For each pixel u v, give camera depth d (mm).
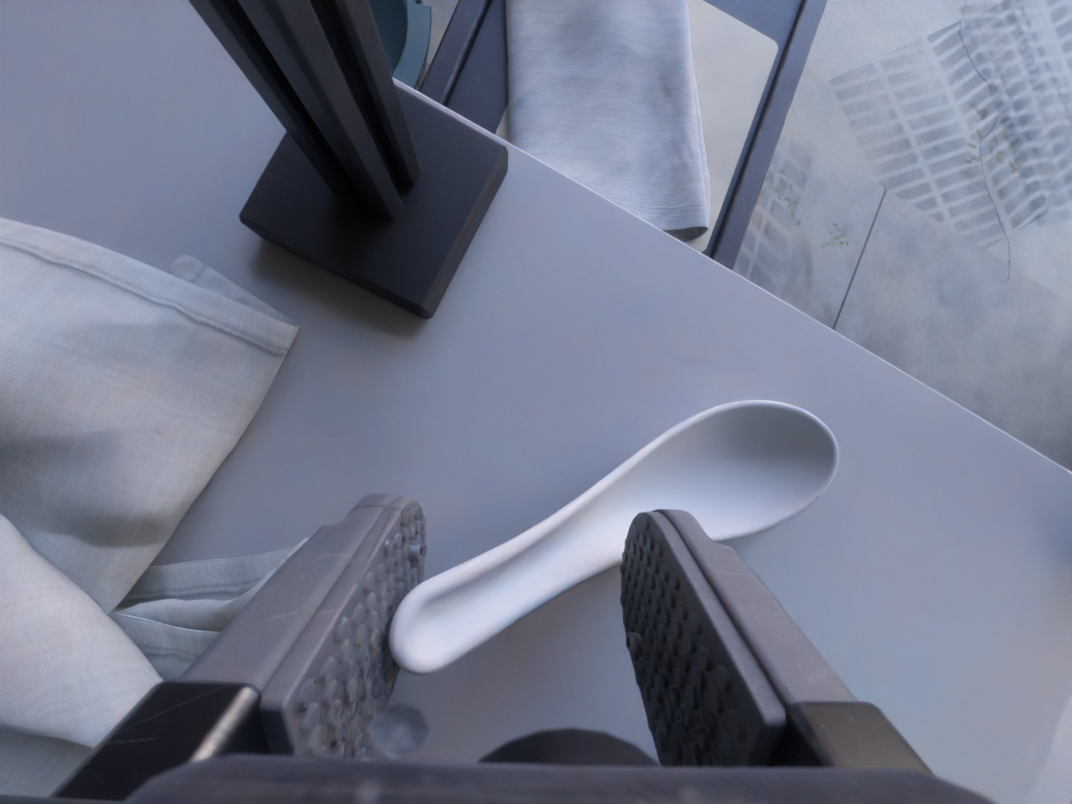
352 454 114
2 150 102
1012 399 1052
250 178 110
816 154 975
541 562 88
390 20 659
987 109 1053
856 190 990
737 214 366
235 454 109
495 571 79
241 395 103
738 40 375
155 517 95
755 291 131
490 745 118
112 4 106
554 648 121
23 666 78
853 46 996
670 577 64
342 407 113
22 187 103
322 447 113
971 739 142
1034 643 146
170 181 108
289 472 111
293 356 112
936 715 140
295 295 112
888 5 1012
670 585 65
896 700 138
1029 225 1069
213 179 109
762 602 54
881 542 137
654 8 336
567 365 122
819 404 134
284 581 51
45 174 103
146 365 96
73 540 92
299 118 73
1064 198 1088
